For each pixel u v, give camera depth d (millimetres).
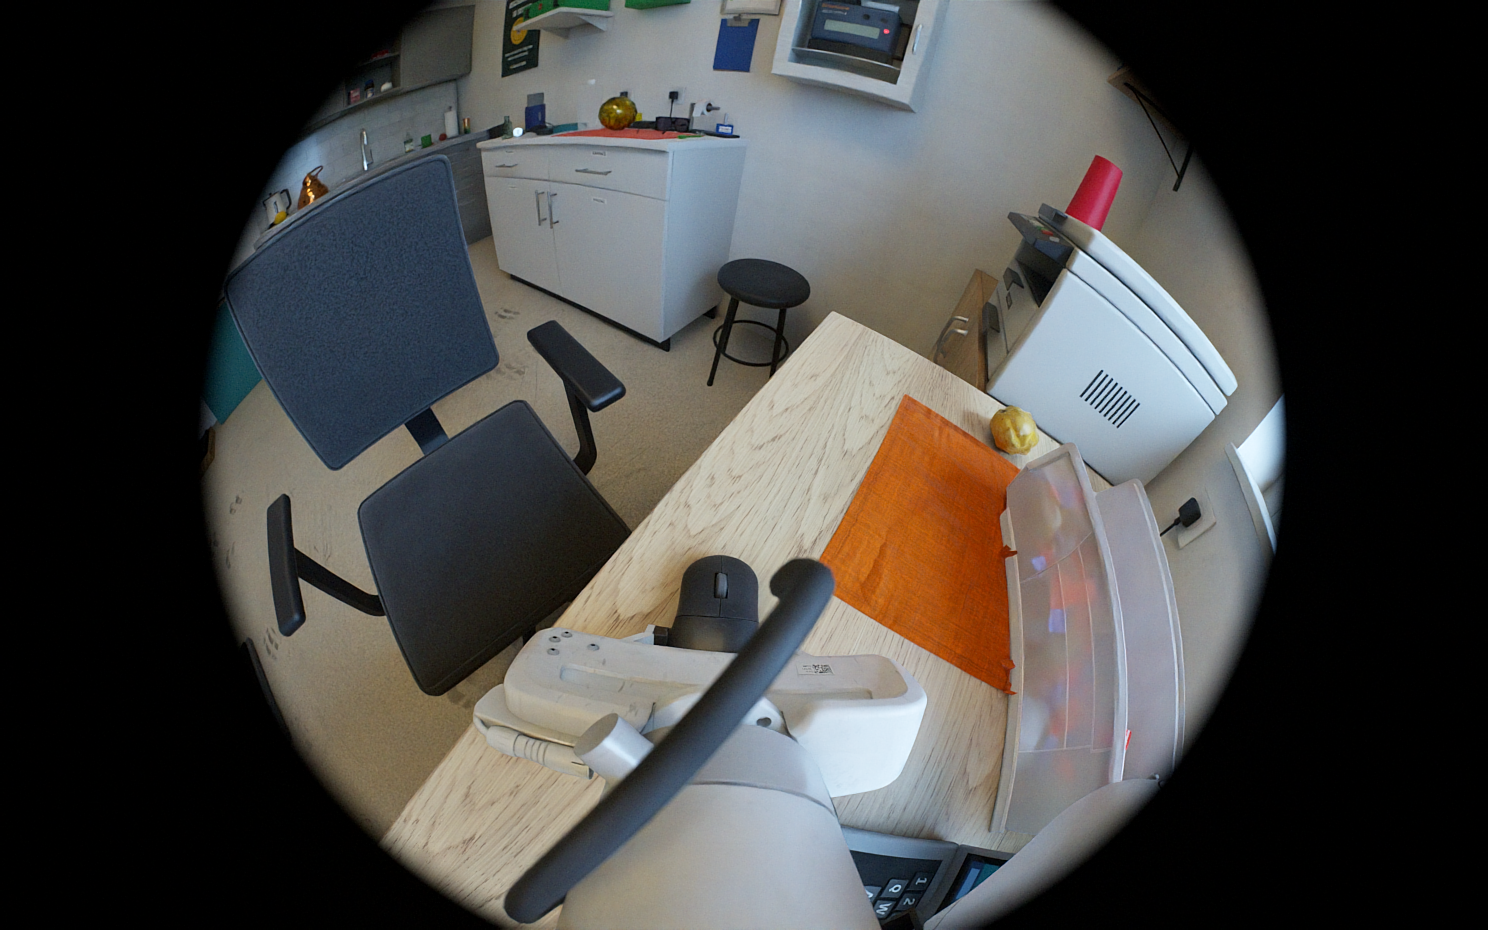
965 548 316
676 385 1440
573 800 148
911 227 1068
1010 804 145
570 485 597
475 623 420
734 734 87
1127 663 178
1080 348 374
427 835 86
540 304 1681
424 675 347
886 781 112
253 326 174
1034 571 268
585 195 1111
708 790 63
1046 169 664
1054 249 333
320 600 606
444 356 509
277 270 179
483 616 432
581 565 522
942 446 398
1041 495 291
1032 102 535
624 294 1367
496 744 87
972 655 248
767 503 319
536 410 1256
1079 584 206
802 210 1231
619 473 1156
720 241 1402
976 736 201
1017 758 174
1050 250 338
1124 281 279
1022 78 494
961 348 779
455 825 104
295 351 261
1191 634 191
